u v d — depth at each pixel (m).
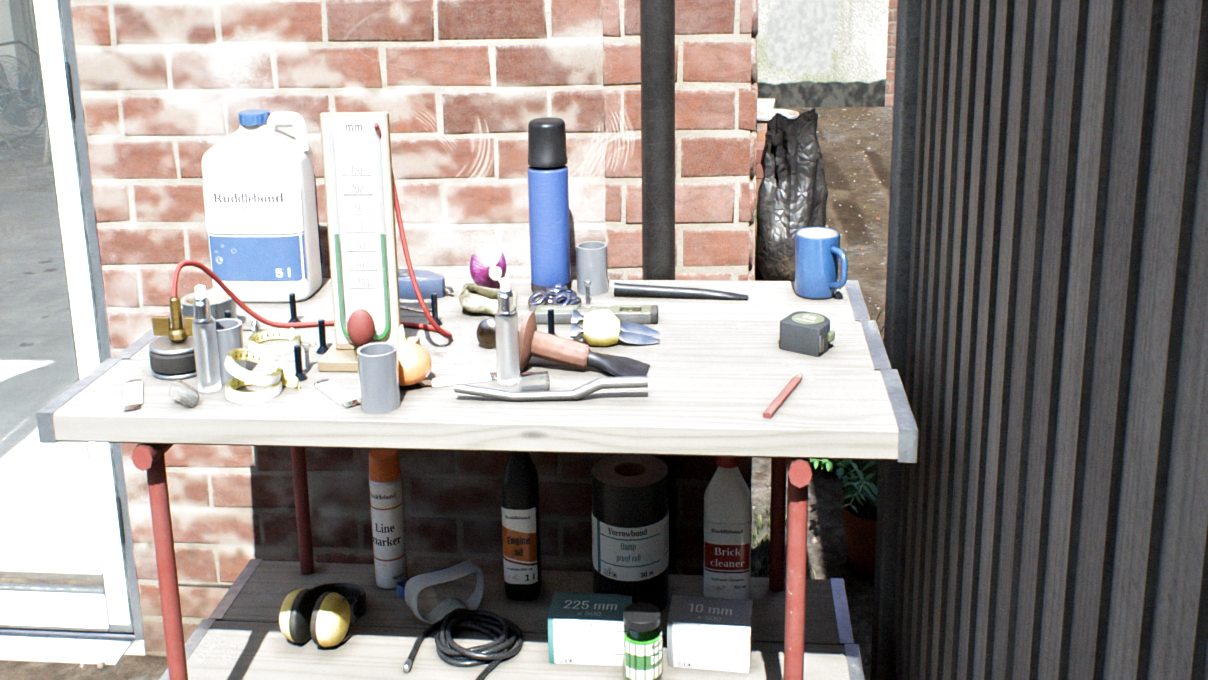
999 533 1.537
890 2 9.358
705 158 2.427
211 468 2.716
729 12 2.357
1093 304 1.143
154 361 1.962
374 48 2.451
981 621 1.626
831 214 6.470
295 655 2.300
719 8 2.357
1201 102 0.891
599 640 2.230
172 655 1.953
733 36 2.368
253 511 2.724
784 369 1.929
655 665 2.166
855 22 9.421
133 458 1.849
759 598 2.438
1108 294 1.100
